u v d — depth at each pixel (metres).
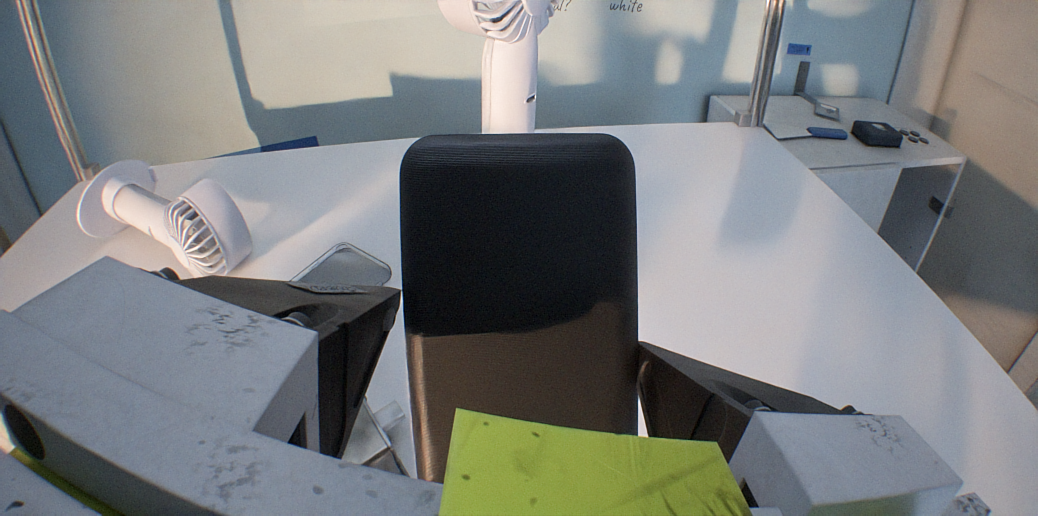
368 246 0.353
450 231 0.113
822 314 0.300
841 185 0.701
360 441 0.186
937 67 1.164
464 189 0.114
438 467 0.110
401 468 0.187
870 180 0.712
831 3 0.913
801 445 0.062
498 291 0.114
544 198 0.117
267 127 0.810
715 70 0.949
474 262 0.113
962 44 1.105
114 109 0.693
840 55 0.987
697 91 0.967
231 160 0.473
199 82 0.727
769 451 0.062
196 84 0.727
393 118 0.864
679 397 0.096
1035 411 0.206
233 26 0.698
